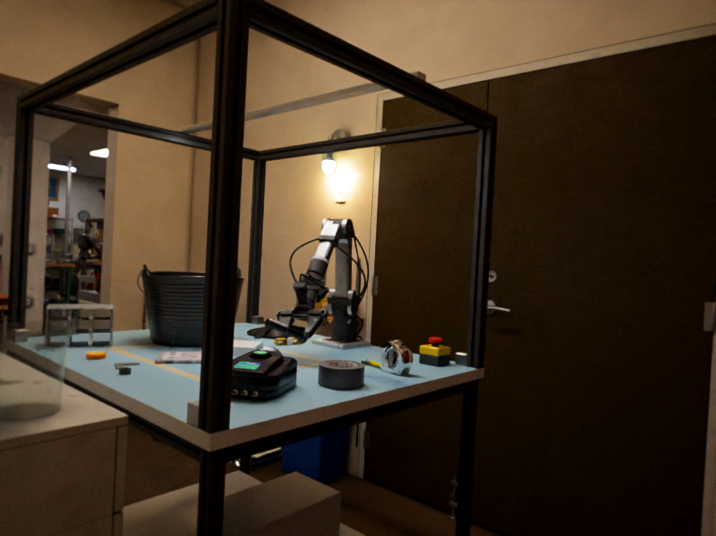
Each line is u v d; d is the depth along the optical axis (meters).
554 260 2.205
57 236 13.321
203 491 0.922
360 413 1.194
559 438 2.175
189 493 2.084
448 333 2.529
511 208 2.335
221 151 0.888
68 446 0.833
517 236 2.314
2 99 6.074
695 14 1.892
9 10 3.068
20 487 0.784
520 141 2.315
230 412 1.016
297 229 3.235
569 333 2.158
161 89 3.794
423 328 2.623
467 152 2.485
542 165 2.248
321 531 1.609
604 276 2.075
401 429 2.696
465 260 2.478
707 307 1.850
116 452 0.894
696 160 1.883
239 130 0.905
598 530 2.068
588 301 2.113
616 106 2.061
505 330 2.340
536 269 2.255
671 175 1.933
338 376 1.237
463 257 2.486
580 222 2.140
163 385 1.191
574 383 2.141
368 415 1.219
